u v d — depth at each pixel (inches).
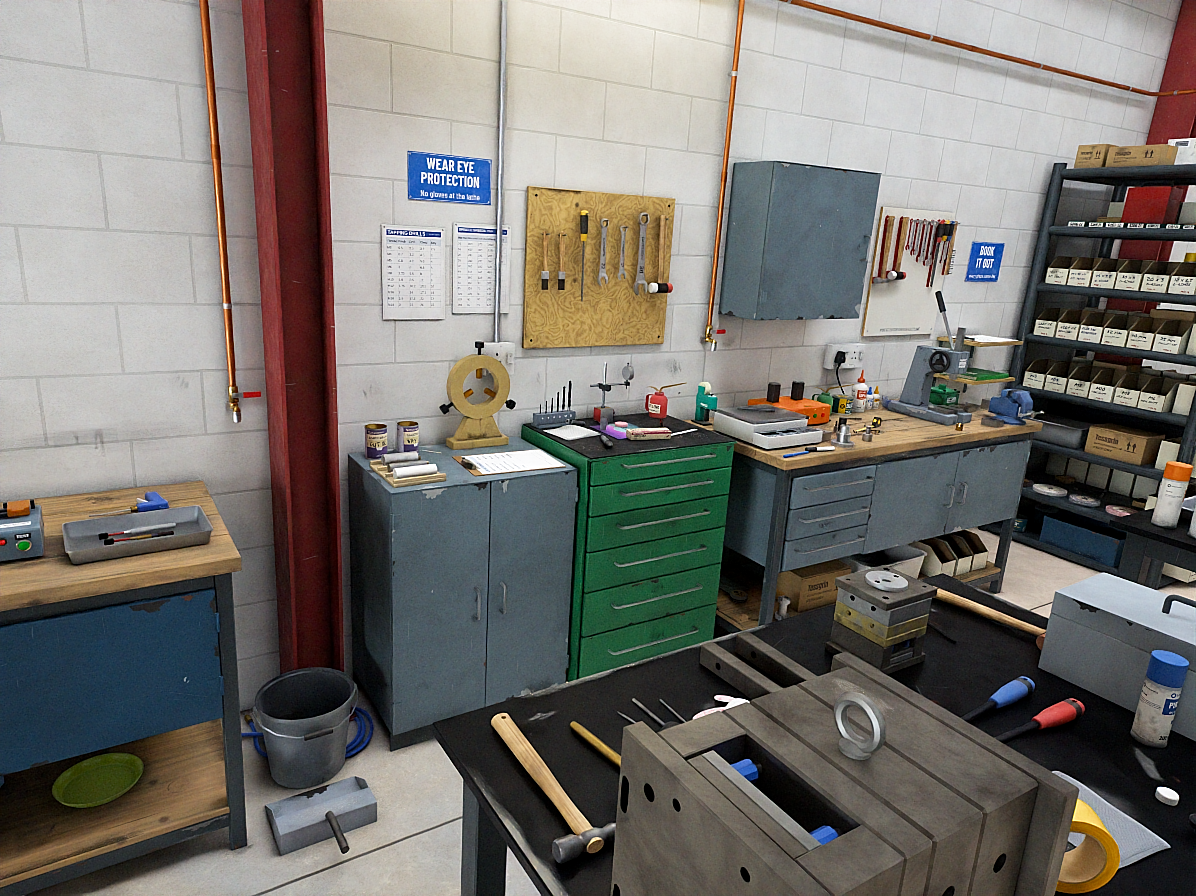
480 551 101.67
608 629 114.25
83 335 88.74
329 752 95.90
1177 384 163.07
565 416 120.86
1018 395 148.06
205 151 90.40
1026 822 32.75
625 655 117.40
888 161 149.44
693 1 118.73
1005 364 187.76
